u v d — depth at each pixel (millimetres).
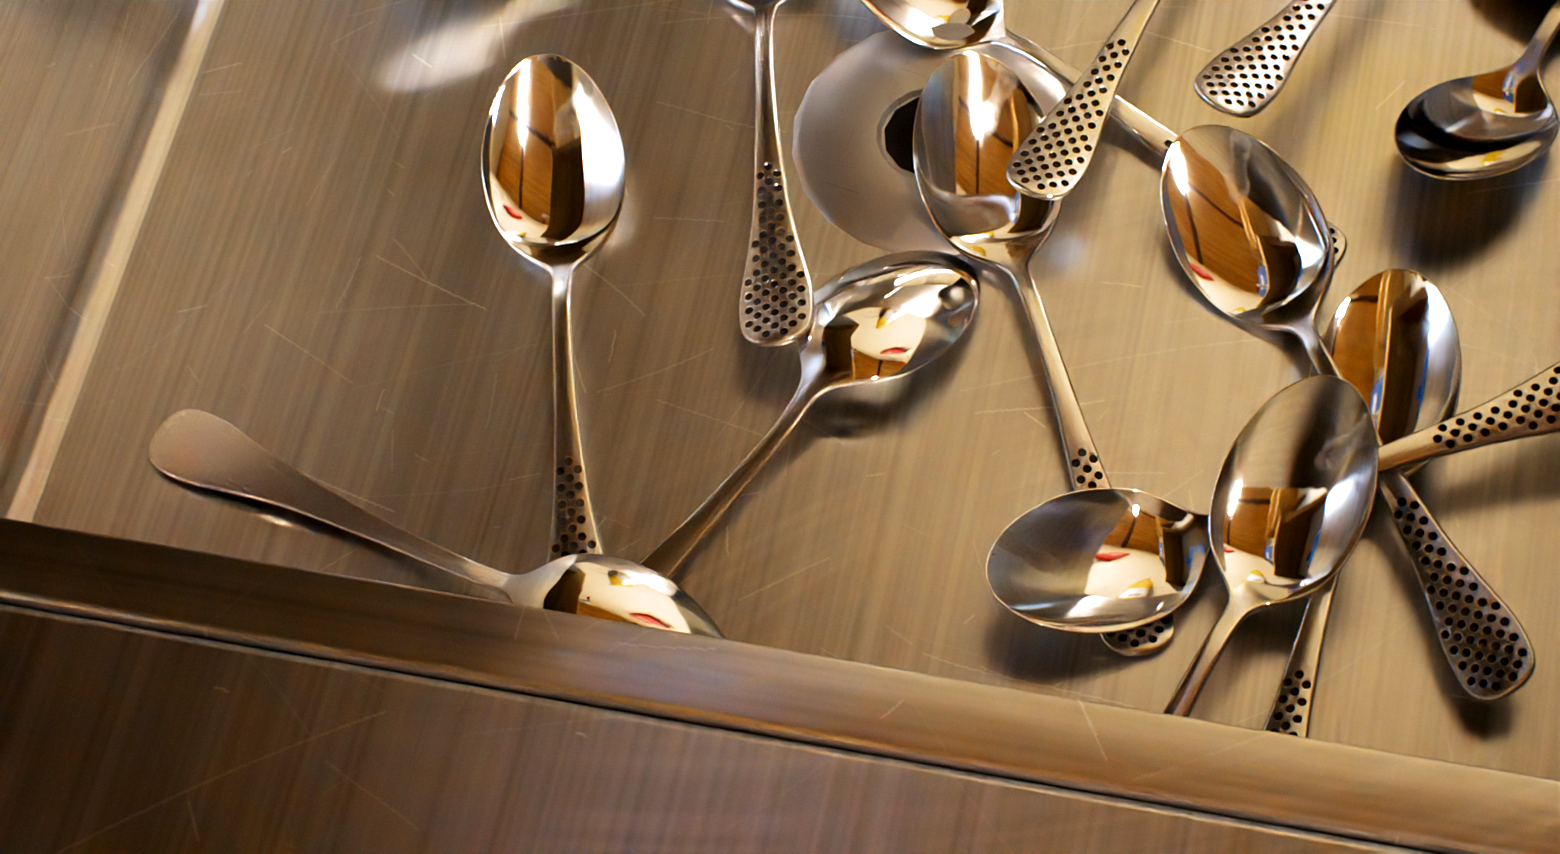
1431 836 401
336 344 637
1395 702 580
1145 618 584
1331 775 406
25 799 422
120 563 436
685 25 668
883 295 616
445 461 622
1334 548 578
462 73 667
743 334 614
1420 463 595
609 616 586
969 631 595
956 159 636
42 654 433
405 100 665
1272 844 404
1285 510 585
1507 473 601
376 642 427
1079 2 662
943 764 414
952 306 619
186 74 672
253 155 662
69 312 640
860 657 594
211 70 673
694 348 630
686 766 416
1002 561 584
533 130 646
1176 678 586
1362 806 403
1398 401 605
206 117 667
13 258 610
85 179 638
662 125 656
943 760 413
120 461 629
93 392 637
